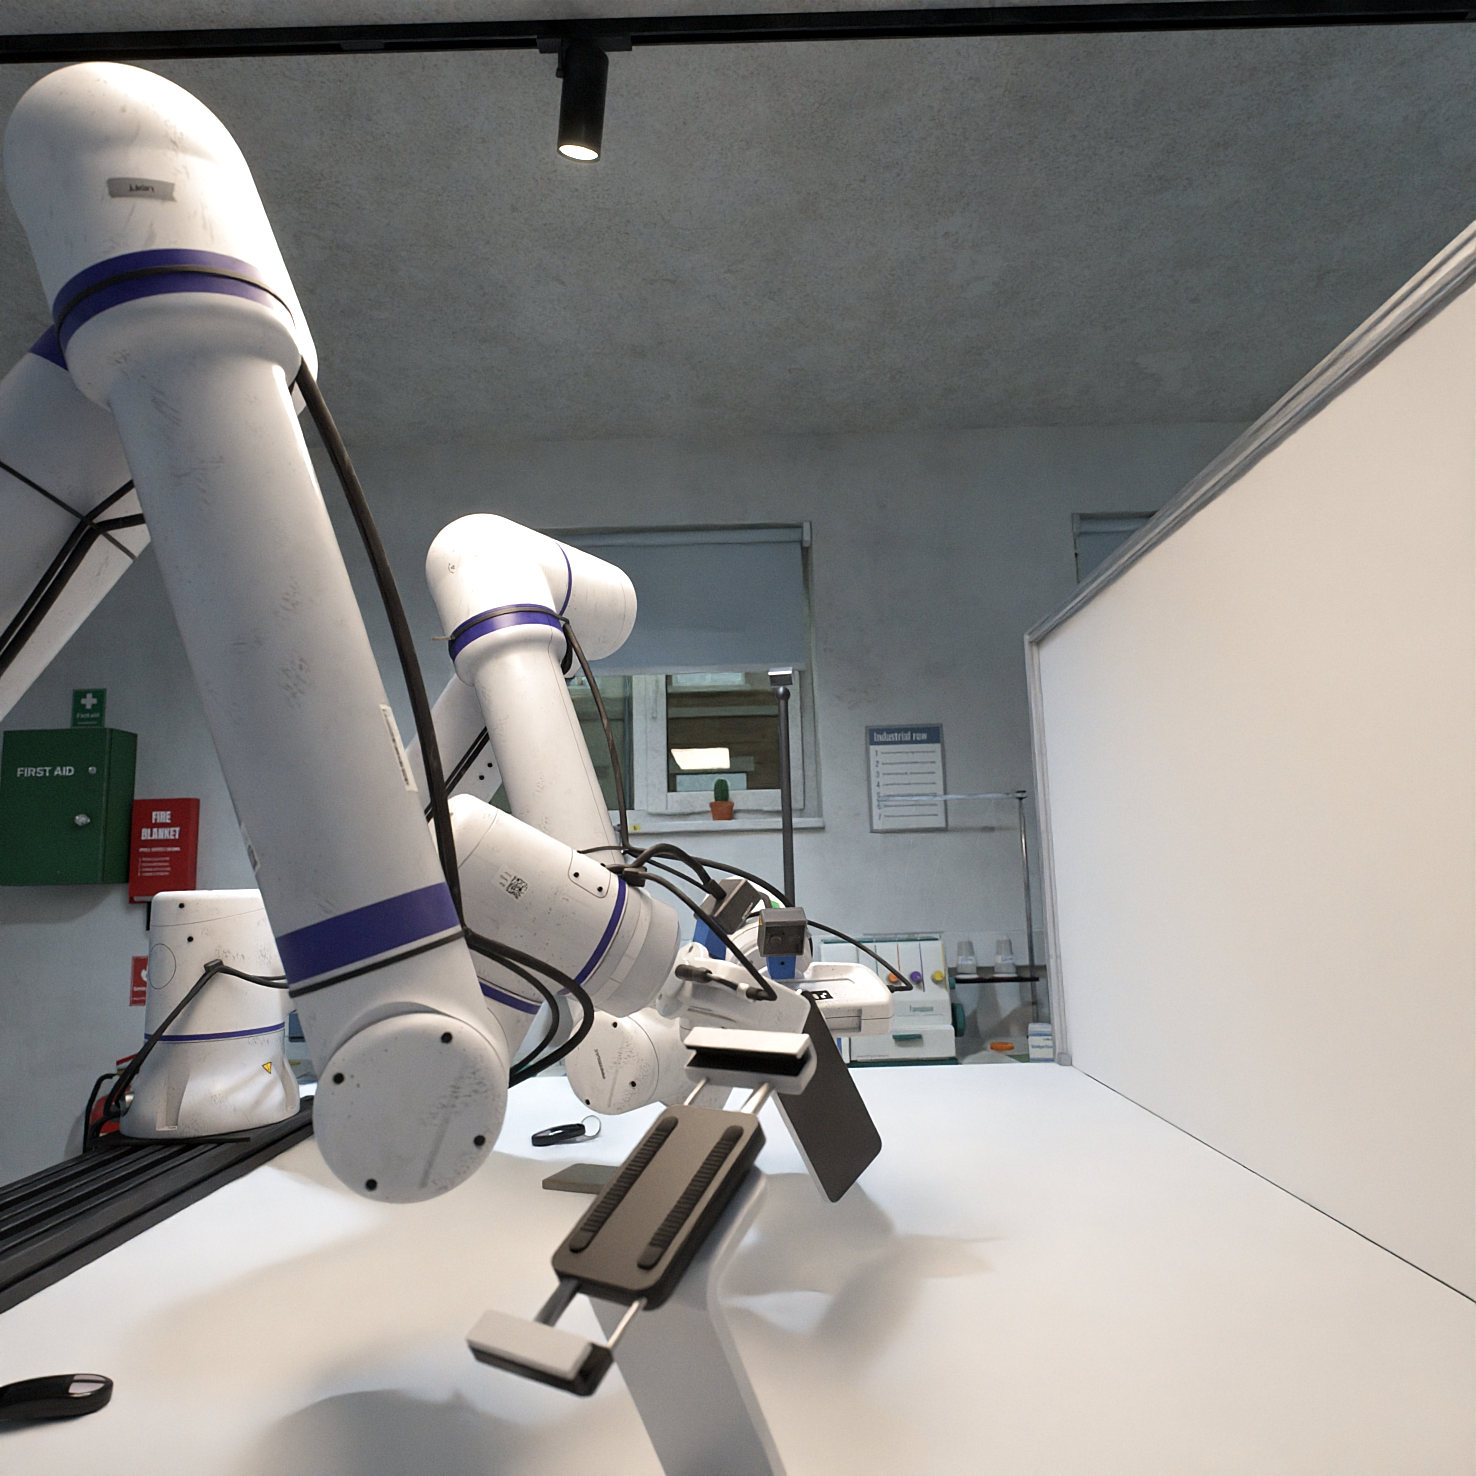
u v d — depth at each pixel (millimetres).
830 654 3063
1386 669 830
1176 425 3164
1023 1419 607
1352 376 864
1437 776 773
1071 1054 1705
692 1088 1065
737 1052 537
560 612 1224
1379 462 831
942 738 3020
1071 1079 1592
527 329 2523
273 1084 1252
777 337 2595
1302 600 953
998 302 2466
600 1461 576
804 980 985
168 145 580
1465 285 727
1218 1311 746
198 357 575
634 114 1829
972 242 2229
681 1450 493
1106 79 1781
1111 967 1499
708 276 2325
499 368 2708
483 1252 912
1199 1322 729
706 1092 1105
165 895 1247
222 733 565
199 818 2997
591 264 2267
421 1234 965
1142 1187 1041
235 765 562
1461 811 748
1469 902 742
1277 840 1012
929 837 2986
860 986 973
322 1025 549
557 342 2587
